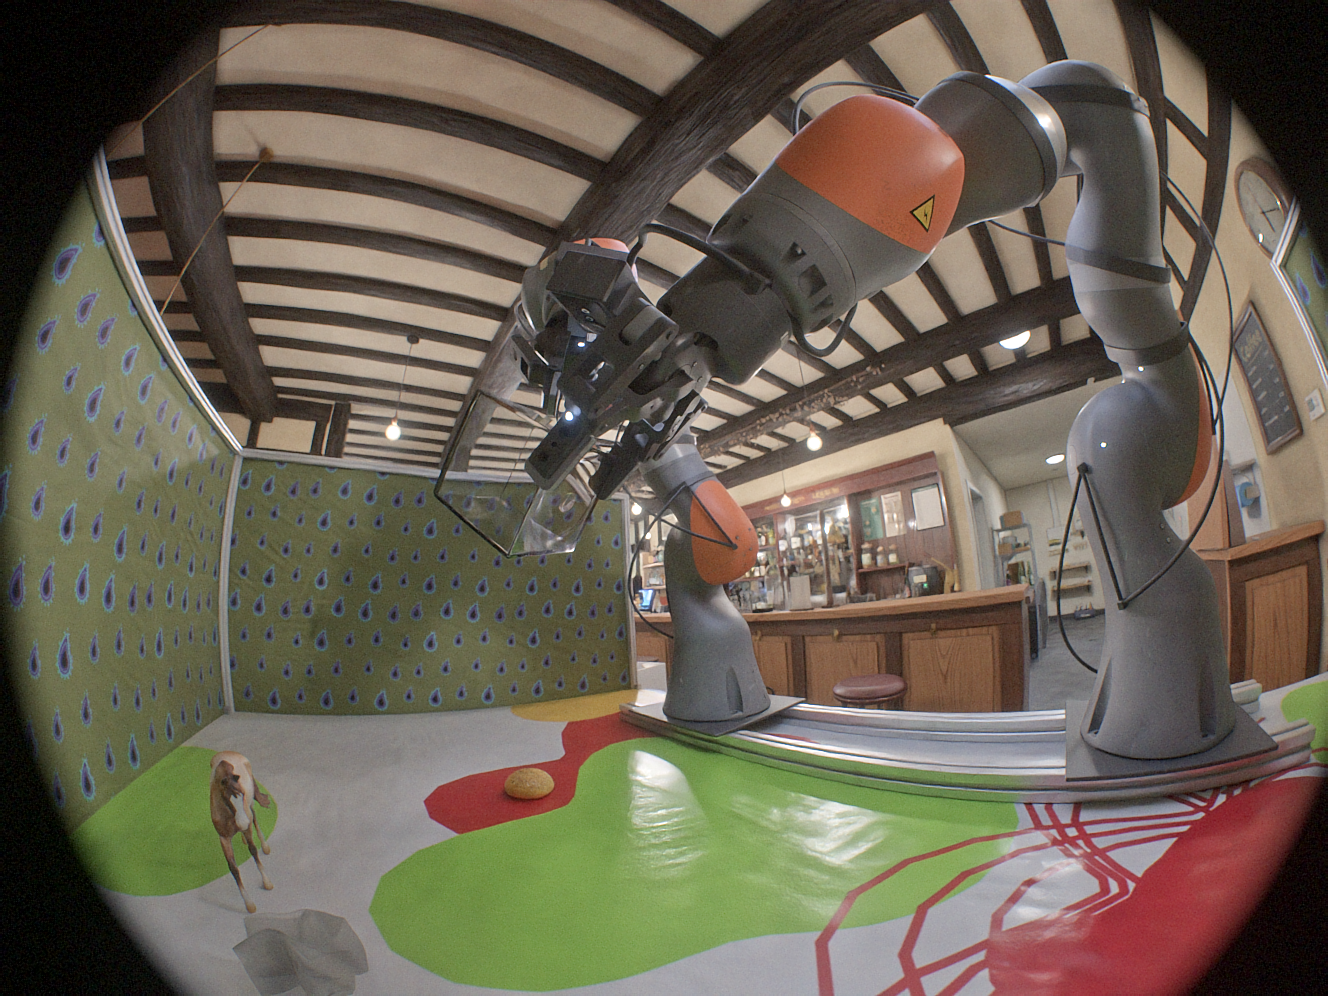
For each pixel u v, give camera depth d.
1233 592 0.563
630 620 1.349
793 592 2.425
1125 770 0.203
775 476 5.053
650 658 3.018
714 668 0.788
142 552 0.255
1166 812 0.135
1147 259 0.174
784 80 0.786
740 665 0.802
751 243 0.189
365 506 0.885
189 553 0.419
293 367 2.150
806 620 2.299
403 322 2.113
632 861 0.346
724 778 0.565
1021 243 1.537
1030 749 0.409
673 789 0.536
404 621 0.906
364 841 0.288
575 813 0.456
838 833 0.361
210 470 0.497
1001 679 1.415
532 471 0.206
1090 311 0.272
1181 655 0.198
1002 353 2.744
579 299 0.220
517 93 0.908
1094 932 0.082
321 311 1.731
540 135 1.132
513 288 2.064
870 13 0.475
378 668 0.831
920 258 0.212
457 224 1.503
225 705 0.505
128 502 0.214
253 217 0.885
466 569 1.049
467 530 1.071
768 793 0.496
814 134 0.170
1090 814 0.212
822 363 3.082
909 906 0.211
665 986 0.166
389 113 0.775
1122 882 0.106
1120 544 0.288
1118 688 0.268
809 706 0.795
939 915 0.186
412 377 2.758
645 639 3.551
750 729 0.803
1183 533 1.753
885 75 0.810
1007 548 3.932
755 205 0.185
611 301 0.221
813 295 0.199
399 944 0.157
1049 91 0.138
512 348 0.345
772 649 2.477
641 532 9.812
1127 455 0.272
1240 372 0.579
